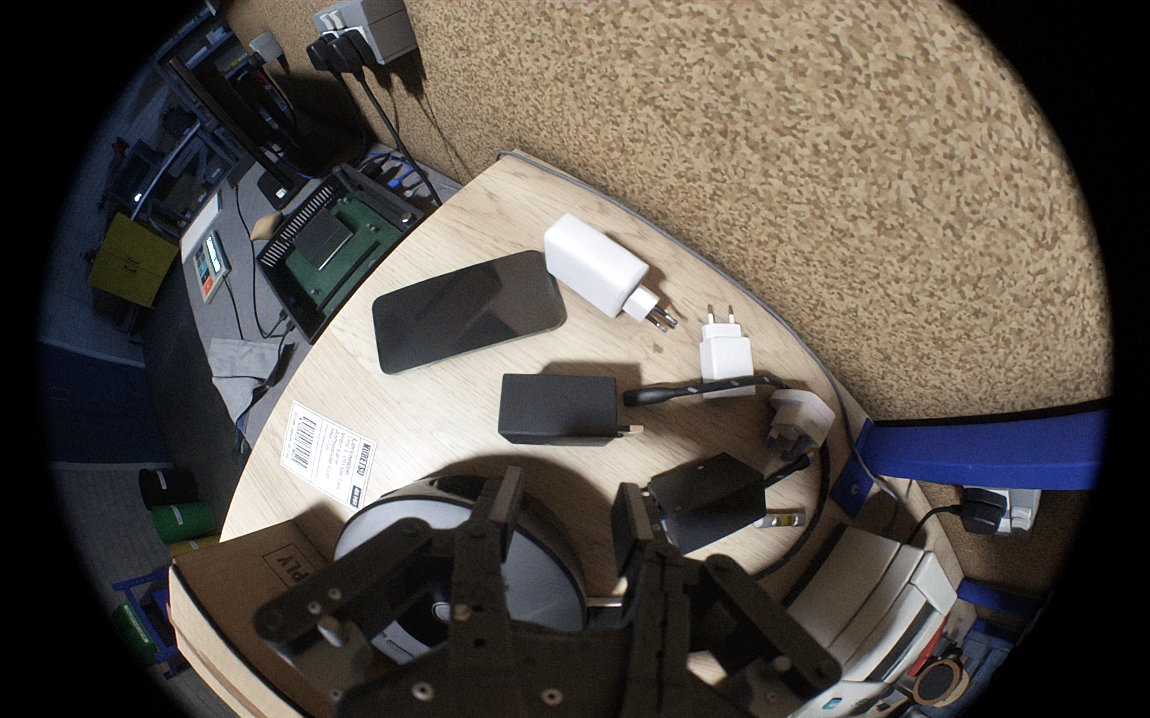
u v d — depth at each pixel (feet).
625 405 0.718
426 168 1.417
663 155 0.603
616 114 0.564
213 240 1.261
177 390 3.312
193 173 3.187
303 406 0.706
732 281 0.805
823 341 0.734
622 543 0.320
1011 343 0.200
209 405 3.352
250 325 1.227
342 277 1.209
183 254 1.277
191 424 3.236
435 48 0.556
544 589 0.461
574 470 0.716
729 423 0.747
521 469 0.387
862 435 0.740
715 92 0.378
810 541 0.691
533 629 0.168
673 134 0.530
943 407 0.466
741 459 0.732
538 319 0.748
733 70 0.314
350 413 0.714
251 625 0.242
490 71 0.594
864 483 0.712
